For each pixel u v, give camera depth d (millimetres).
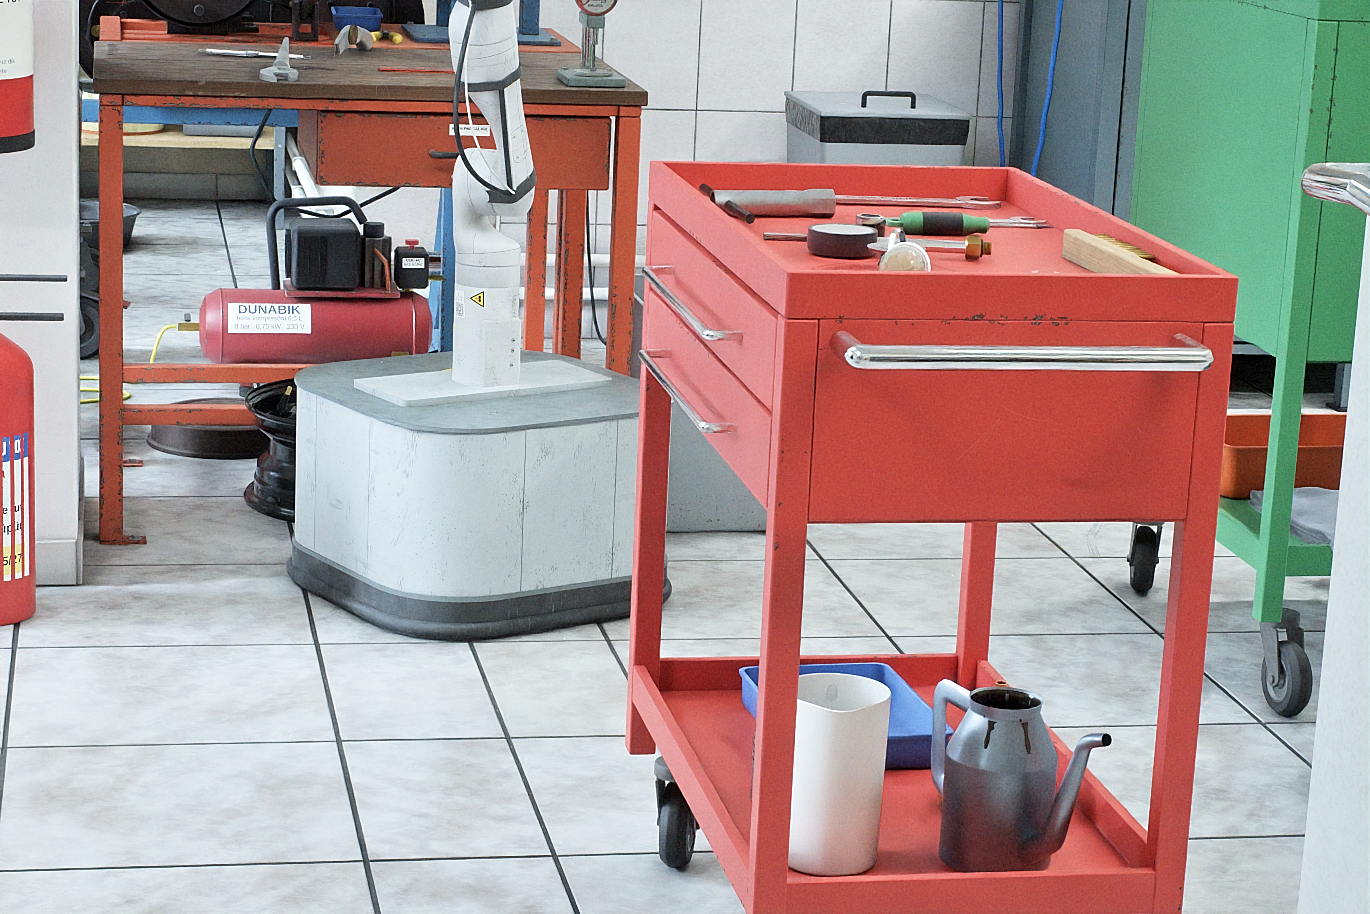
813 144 5793
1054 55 5642
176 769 3490
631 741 3210
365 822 3348
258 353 5445
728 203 2944
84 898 3095
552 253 6079
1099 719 3833
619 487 4124
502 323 4171
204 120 5485
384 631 4066
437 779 3498
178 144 7201
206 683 3809
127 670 3847
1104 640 4181
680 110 6060
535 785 3493
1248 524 4055
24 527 4005
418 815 3378
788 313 2470
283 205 5442
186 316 5440
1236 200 3907
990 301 2501
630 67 6017
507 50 4027
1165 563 4604
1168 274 2537
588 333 6134
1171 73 4145
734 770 2980
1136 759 3685
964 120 5772
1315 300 3735
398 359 4385
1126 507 2570
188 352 5818
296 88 4316
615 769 3561
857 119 5730
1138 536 4400
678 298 2778
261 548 4449
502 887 3178
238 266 6774
